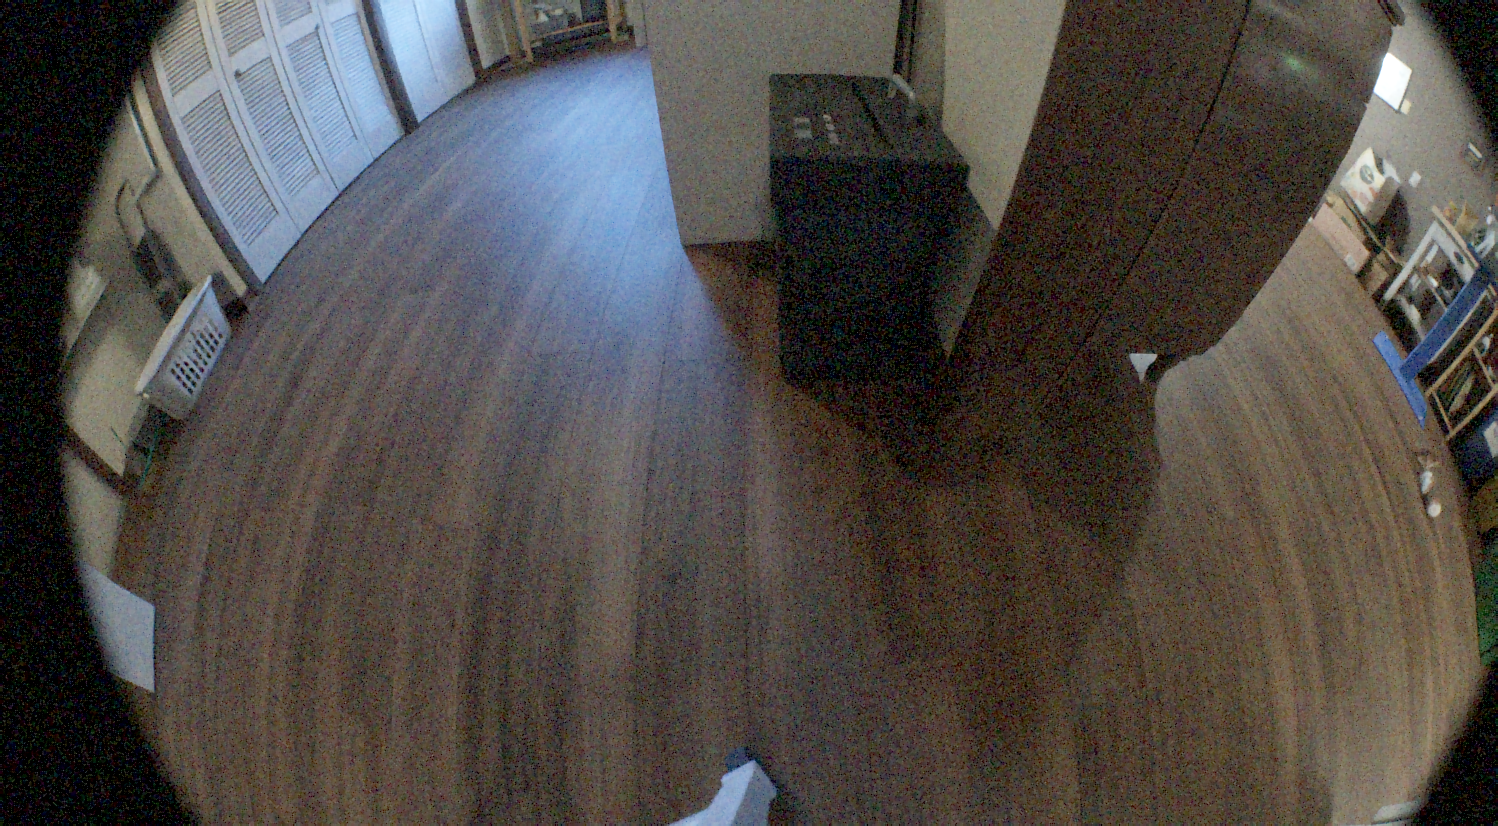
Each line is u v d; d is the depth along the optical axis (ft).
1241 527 1.730
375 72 4.220
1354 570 1.402
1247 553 1.637
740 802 0.722
